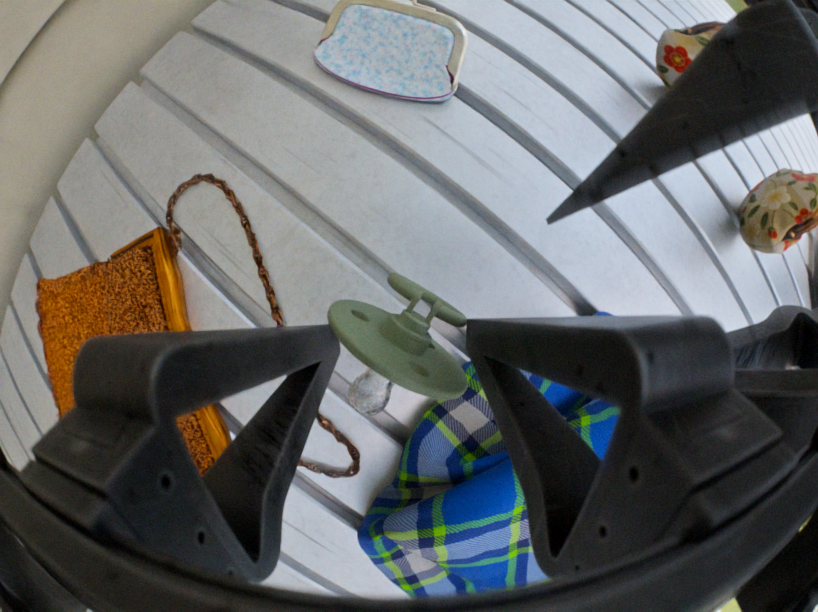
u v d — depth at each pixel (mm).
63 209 159
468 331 107
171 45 159
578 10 176
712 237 173
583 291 165
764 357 52
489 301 162
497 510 115
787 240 114
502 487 118
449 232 163
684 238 171
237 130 159
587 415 128
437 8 173
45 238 149
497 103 167
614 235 167
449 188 172
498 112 168
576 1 176
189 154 158
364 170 162
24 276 146
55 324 139
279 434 71
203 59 160
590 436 122
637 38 178
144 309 143
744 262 175
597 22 180
